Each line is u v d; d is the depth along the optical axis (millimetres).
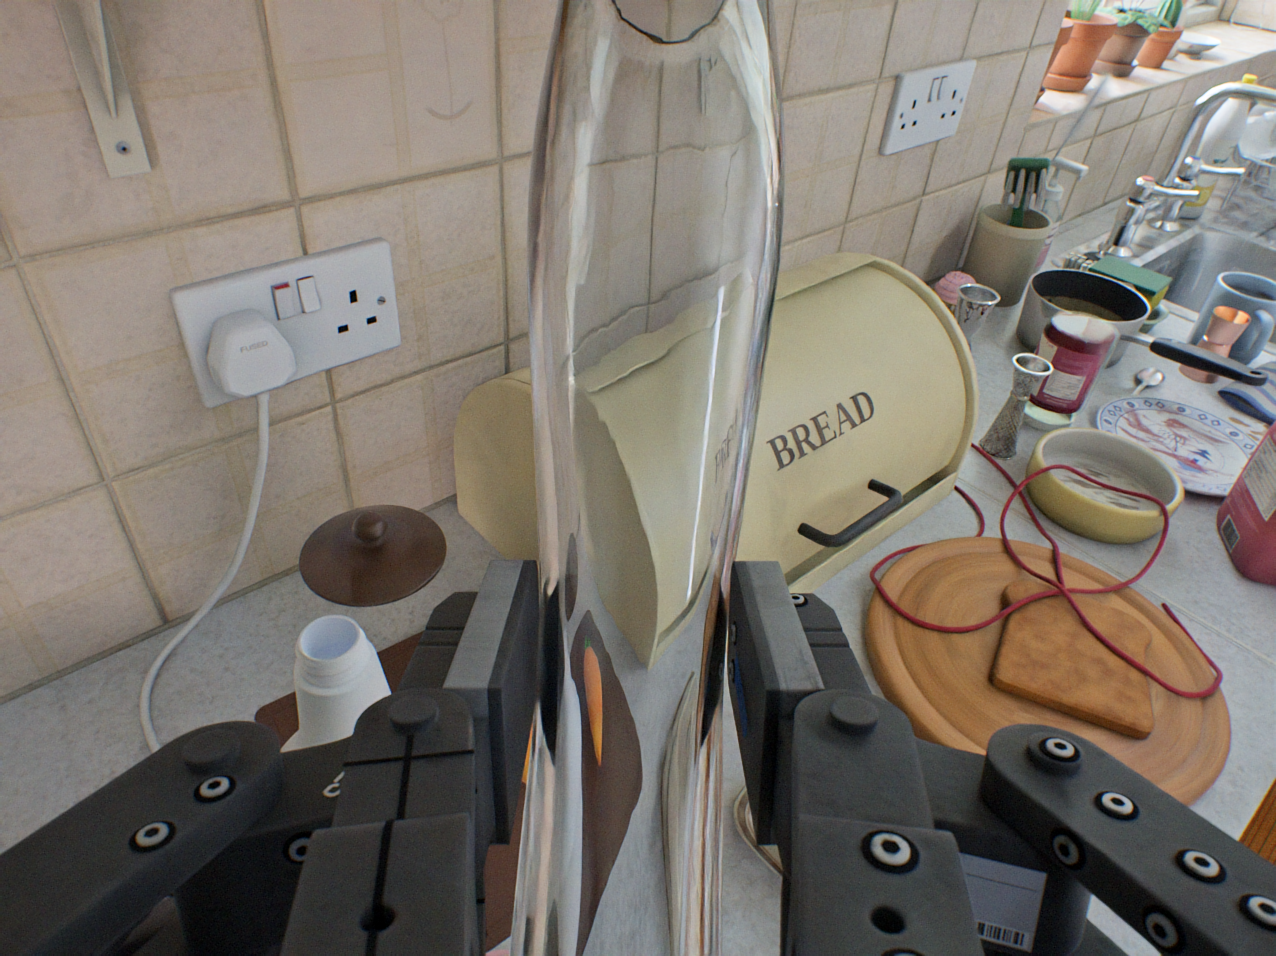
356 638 361
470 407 673
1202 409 1005
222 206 523
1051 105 1256
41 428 519
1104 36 1266
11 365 491
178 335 546
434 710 88
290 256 568
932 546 759
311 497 683
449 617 120
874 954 57
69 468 543
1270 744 642
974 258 1157
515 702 108
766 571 125
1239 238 1450
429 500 773
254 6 480
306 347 600
